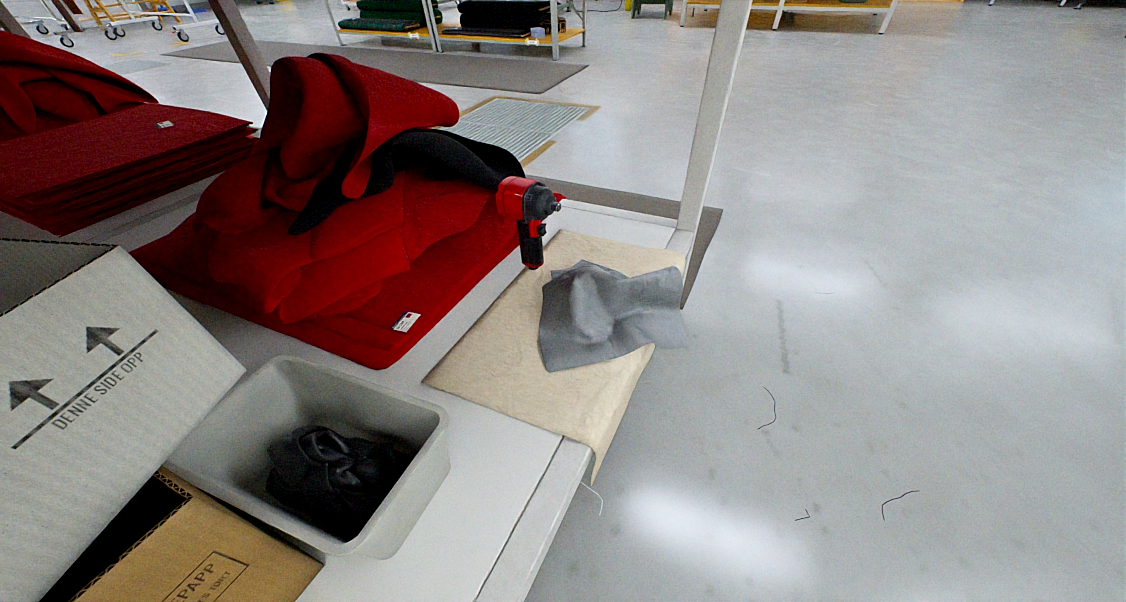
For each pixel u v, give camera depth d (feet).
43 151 3.562
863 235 4.504
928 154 5.966
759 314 3.651
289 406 1.752
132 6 23.753
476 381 2.016
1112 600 2.072
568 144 6.649
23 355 0.764
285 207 2.467
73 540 0.858
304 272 2.289
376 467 1.475
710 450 2.725
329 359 2.160
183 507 0.946
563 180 5.706
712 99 2.328
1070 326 3.435
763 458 2.673
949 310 3.616
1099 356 3.197
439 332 2.282
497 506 1.583
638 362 2.127
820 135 6.608
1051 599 2.082
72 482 0.849
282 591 1.304
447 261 2.728
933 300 3.715
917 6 15.505
